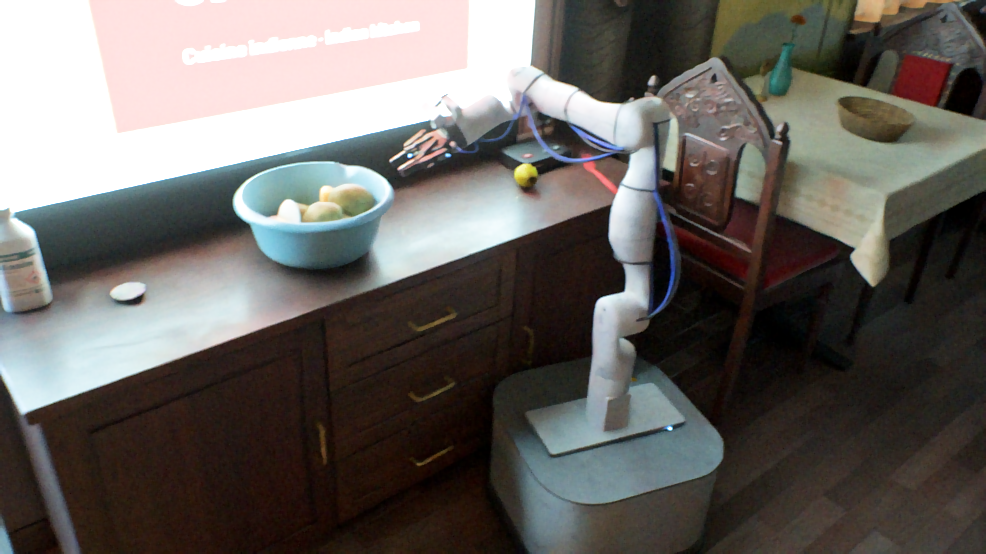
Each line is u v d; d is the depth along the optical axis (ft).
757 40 9.331
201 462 4.960
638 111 4.896
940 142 7.521
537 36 7.105
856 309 8.773
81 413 4.298
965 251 10.158
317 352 5.178
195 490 5.025
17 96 4.534
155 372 4.420
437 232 5.901
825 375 8.453
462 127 5.546
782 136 6.147
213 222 5.849
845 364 8.535
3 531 6.271
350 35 5.692
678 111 6.870
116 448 4.531
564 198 6.507
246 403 4.987
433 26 6.111
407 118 6.321
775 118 7.918
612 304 5.543
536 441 5.942
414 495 6.742
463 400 6.397
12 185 4.711
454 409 6.360
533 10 6.687
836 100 7.777
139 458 4.658
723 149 6.620
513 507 6.197
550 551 5.807
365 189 5.600
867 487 7.082
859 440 7.604
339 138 5.996
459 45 6.345
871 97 8.616
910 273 10.425
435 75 6.319
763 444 7.489
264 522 5.536
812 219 6.946
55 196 4.887
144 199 5.449
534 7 6.680
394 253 5.603
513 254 6.015
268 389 5.052
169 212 5.602
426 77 6.271
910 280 9.642
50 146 4.750
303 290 5.137
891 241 8.230
